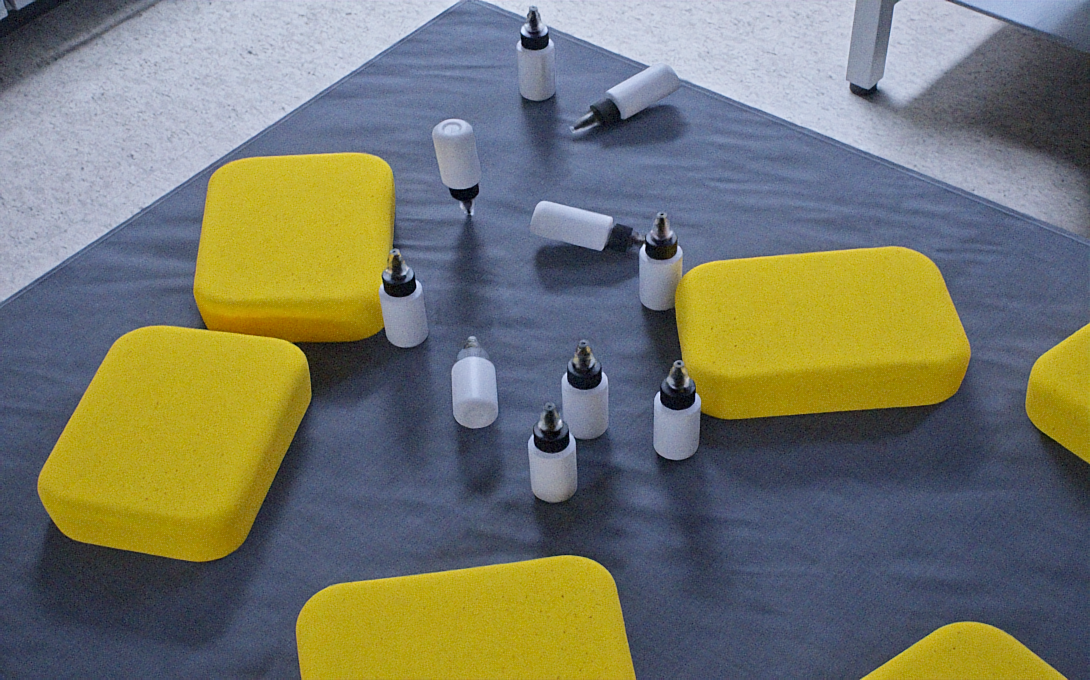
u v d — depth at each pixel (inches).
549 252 53.50
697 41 116.41
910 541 45.32
